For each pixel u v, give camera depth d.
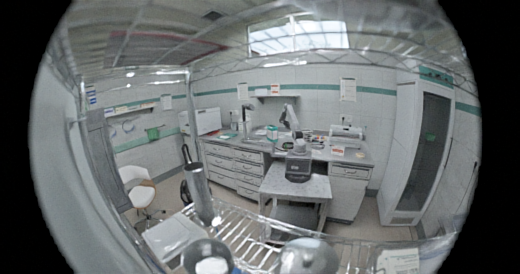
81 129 0.162
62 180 0.066
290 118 1.253
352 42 1.387
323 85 1.772
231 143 1.830
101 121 0.458
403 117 1.075
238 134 2.296
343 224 1.391
